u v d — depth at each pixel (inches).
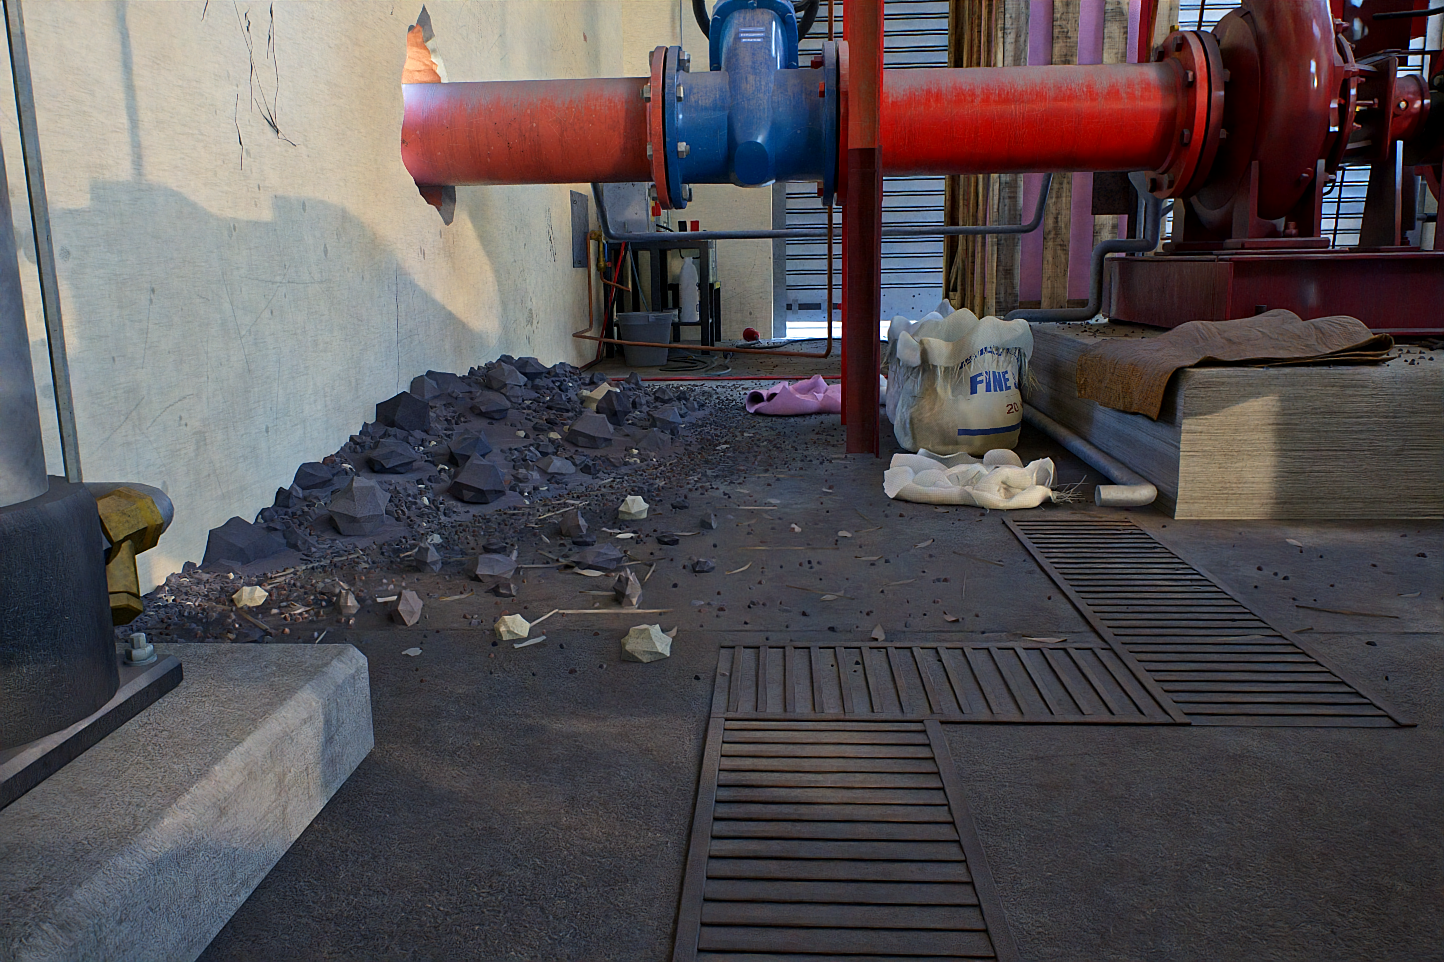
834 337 216.70
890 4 214.32
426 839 30.94
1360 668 42.33
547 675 43.10
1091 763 34.84
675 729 37.92
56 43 46.38
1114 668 42.35
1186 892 27.73
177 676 31.50
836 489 76.83
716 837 30.59
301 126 70.09
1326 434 65.10
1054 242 144.67
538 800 33.07
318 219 72.59
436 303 97.37
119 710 28.74
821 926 26.41
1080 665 42.72
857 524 66.63
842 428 104.31
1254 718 37.88
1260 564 56.61
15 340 26.35
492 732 37.94
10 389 26.11
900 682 41.33
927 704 39.56
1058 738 36.68
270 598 53.79
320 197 72.93
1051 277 145.55
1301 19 81.45
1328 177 87.10
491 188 116.10
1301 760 34.79
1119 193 122.67
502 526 67.72
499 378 100.03
